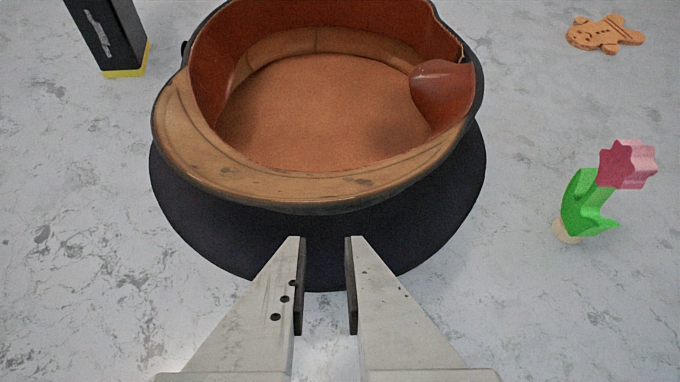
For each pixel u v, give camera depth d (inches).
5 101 12.89
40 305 9.29
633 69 14.53
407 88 13.50
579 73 14.33
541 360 8.88
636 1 17.03
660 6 16.86
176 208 10.36
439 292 9.69
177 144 7.31
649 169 8.00
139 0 16.20
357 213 9.12
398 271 9.78
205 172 6.80
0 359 8.63
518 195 11.33
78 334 8.95
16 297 9.38
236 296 9.52
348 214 9.06
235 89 13.28
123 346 8.83
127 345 8.85
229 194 6.26
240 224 9.50
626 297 9.73
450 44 10.81
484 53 14.84
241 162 7.70
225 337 3.61
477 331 9.20
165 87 8.61
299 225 9.11
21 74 13.62
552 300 9.65
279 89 13.27
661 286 9.91
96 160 11.66
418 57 12.99
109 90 13.29
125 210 10.75
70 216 10.61
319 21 13.18
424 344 3.55
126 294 9.48
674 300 9.72
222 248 9.70
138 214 10.70
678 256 10.38
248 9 11.91
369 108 12.91
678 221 10.98
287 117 12.59
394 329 3.71
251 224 9.40
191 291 9.56
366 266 4.55
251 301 4.03
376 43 13.79
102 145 11.98
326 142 12.06
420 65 10.59
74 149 11.87
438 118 10.41
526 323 9.33
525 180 11.63
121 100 13.04
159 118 7.71
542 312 9.48
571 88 13.88
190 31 15.15
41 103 12.88
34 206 10.76
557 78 14.16
